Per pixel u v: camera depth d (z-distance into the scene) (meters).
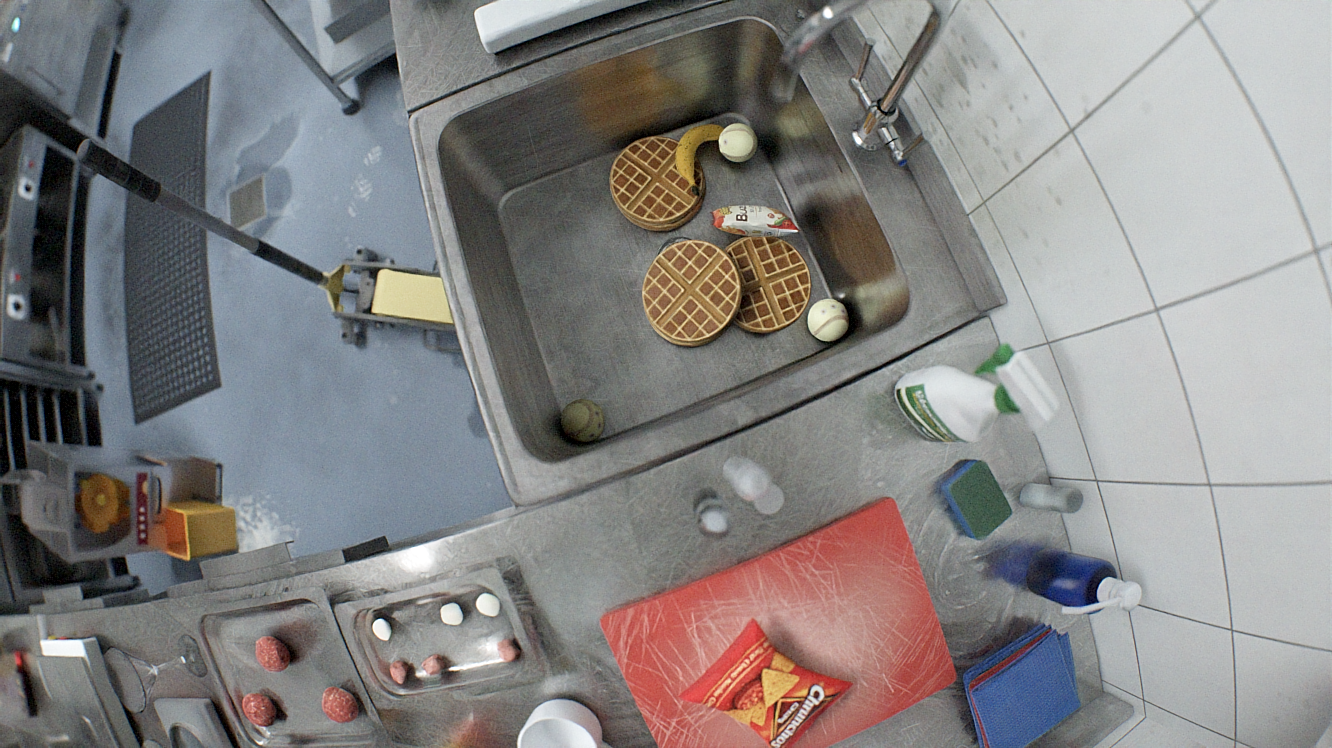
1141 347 0.451
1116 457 0.518
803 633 0.596
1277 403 0.281
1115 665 0.535
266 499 1.461
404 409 1.557
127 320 1.603
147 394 1.526
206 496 1.417
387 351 1.604
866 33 0.778
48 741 0.356
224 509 1.395
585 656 0.606
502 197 1.069
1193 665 0.374
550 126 0.939
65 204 1.580
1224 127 0.289
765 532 0.651
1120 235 0.446
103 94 1.807
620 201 1.030
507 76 0.822
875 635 0.592
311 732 0.543
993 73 0.553
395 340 1.613
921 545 0.642
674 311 0.966
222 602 0.595
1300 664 0.210
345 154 1.788
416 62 0.835
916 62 0.598
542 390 0.904
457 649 0.601
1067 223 0.520
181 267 1.665
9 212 1.177
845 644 0.590
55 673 0.428
